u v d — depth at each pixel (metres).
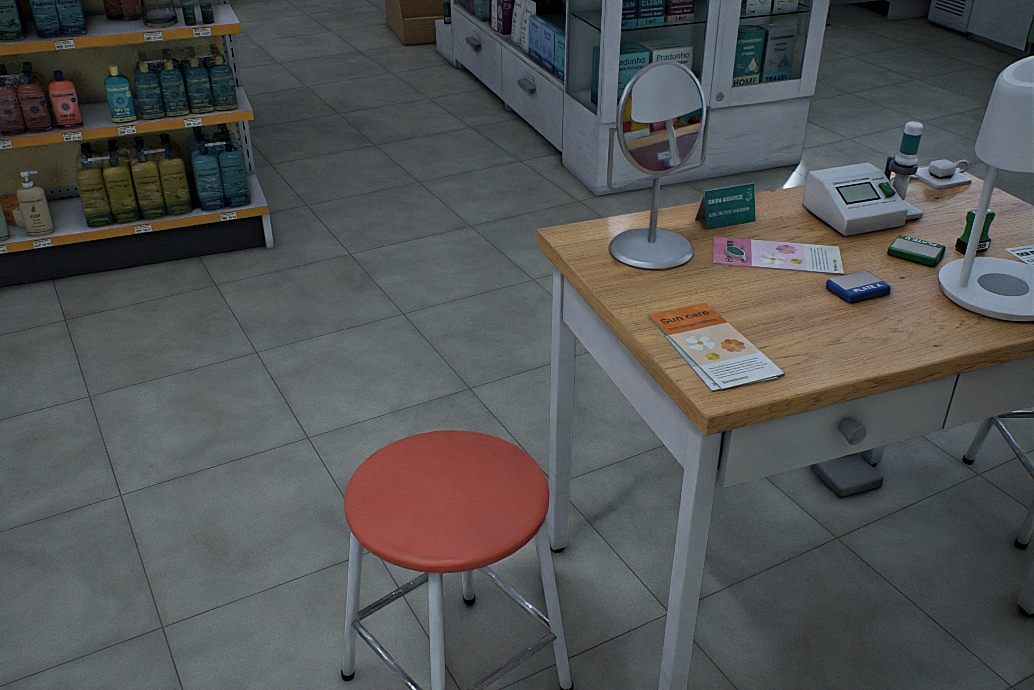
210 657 1.892
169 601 2.012
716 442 1.380
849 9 6.104
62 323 2.937
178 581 2.058
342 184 3.813
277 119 4.433
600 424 2.516
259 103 4.617
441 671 1.557
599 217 3.560
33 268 3.122
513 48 4.247
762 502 2.265
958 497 2.279
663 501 2.268
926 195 1.876
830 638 1.930
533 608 1.787
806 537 2.168
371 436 2.474
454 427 2.505
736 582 2.055
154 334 2.884
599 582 2.055
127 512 2.237
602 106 3.517
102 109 3.134
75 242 3.097
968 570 2.084
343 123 4.388
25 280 3.132
